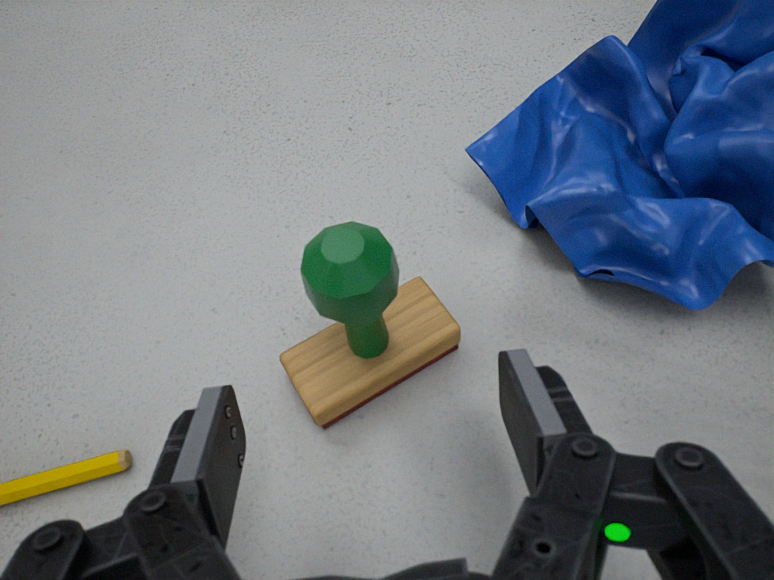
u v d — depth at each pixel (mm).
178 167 287
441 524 194
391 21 330
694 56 242
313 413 201
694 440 200
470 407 213
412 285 222
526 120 255
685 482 116
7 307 254
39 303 254
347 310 169
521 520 105
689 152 223
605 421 206
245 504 203
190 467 134
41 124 312
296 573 190
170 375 231
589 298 231
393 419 213
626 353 218
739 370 211
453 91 297
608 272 223
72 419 225
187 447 141
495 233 251
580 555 98
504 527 192
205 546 107
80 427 223
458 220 256
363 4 340
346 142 286
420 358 212
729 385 209
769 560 100
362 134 287
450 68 306
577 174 215
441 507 197
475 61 307
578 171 216
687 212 214
